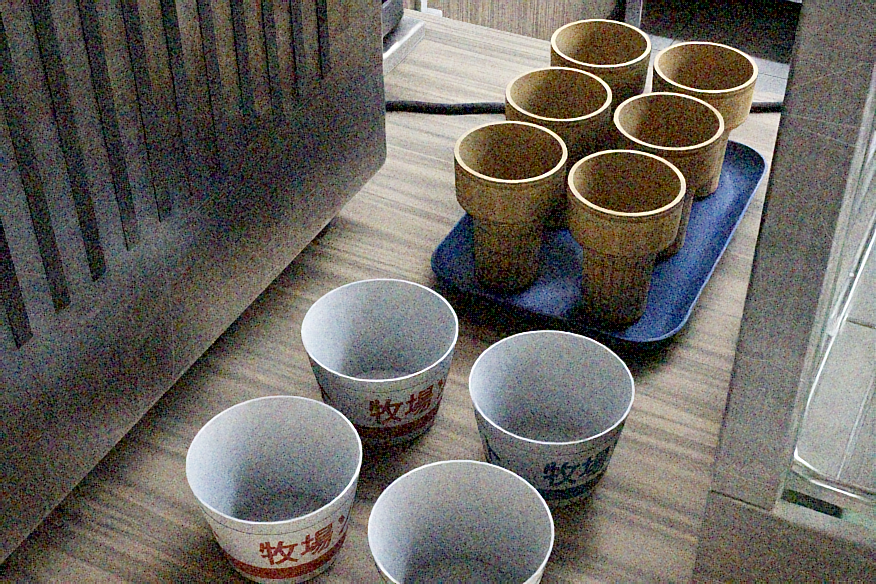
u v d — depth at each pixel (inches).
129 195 20.05
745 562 15.32
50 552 21.75
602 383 22.92
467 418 24.19
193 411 24.37
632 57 29.73
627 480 22.96
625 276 25.14
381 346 24.84
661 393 24.70
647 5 114.13
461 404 24.48
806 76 11.34
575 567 21.46
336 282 27.37
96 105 18.74
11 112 17.12
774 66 105.60
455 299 26.92
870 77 11.08
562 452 21.03
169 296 21.98
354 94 26.09
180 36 20.13
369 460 23.37
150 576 21.35
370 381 22.01
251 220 23.77
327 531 20.39
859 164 11.69
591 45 30.03
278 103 23.39
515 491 20.41
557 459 21.17
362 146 27.11
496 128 26.28
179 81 20.39
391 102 32.67
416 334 24.51
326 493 22.34
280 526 19.65
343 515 20.58
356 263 27.88
